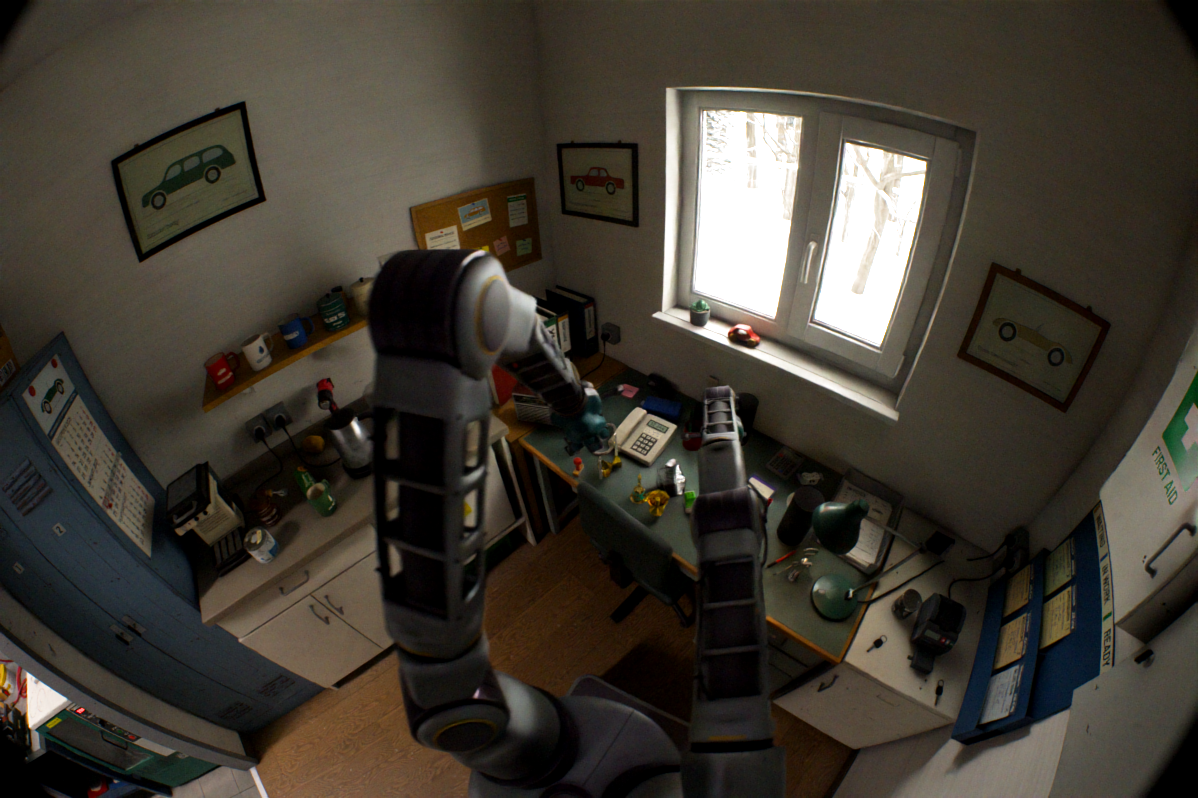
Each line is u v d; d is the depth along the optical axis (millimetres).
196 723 665
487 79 1306
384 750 1066
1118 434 430
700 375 1674
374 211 1254
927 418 1004
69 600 314
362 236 1261
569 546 1974
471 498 1489
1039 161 460
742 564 500
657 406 1669
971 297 766
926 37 514
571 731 459
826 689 906
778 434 1503
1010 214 588
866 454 1232
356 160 1115
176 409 901
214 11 461
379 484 323
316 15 727
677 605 1567
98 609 408
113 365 662
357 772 950
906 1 487
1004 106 464
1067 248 489
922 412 1012
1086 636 278
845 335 1215
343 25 814
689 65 1022
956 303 808
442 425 319
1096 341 483
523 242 1811
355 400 1487
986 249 681
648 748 450
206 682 748
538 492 2274
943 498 1038
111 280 587
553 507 1894
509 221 1704
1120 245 348
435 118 1248
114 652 429
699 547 537
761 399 1493
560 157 1607
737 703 335
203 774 617
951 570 920
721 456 666
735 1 793
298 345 1021
